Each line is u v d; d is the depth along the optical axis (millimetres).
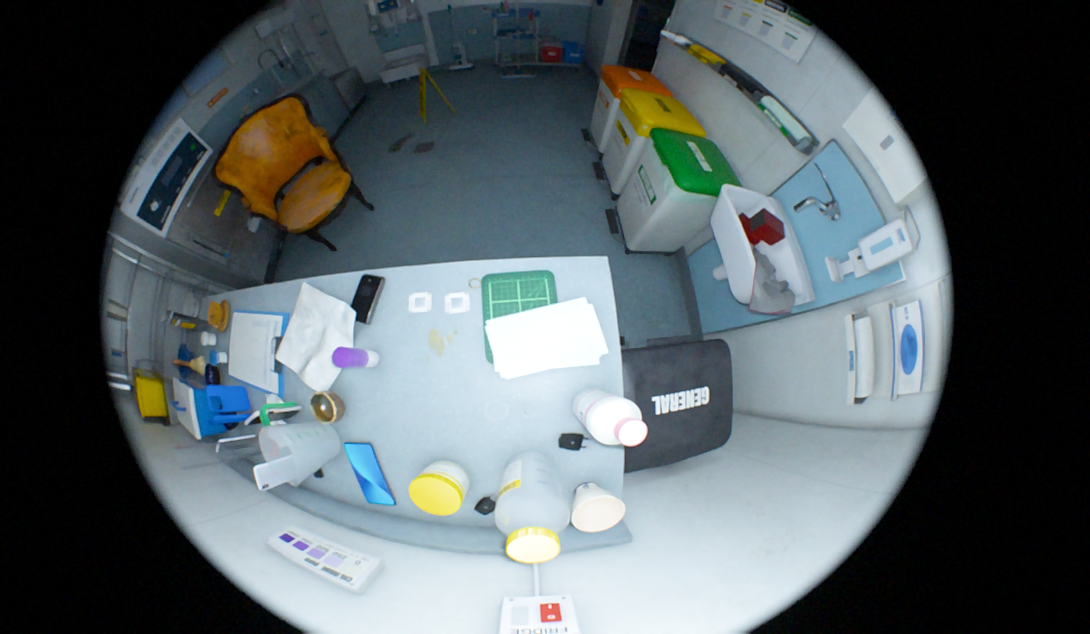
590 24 1460
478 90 1953
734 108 618
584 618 101
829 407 389
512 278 471
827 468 197
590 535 306
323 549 162
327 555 152
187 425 214
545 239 1481
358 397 417
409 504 362
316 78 1071
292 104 664
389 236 1496
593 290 469
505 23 1502
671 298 1396
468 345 444
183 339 670
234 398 345
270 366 409
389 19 1061
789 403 591
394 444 396
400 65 1720
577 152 1672
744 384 880
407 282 473
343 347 339
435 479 311
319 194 1104
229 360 416
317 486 355
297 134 882
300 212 1082
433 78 2103
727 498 315
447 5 1067
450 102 1894
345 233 1512
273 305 461
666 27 619
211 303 405
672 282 1420
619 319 1366
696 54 533
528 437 405
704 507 317
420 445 398
